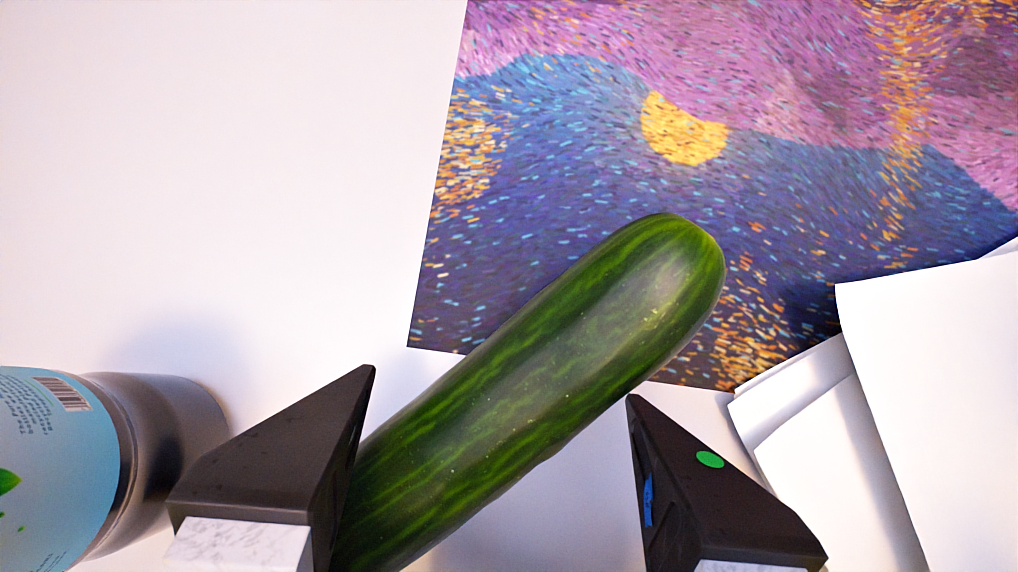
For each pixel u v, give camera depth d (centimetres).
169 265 24.4
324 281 24.6
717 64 27.8
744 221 26.1
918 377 20.3
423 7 27.9
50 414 13.6
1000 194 27.1
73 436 13.9
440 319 24.3
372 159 26.0
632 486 23.4
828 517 20.9
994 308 21.9
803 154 27.0
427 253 24.9
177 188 25.1
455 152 26.0
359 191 25.6
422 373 24.0
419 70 27.1
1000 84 28.5
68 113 25.6
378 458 14.6
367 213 25.4
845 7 29.0
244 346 23.8
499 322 24.4
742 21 28.5
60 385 14.9
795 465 21.3
